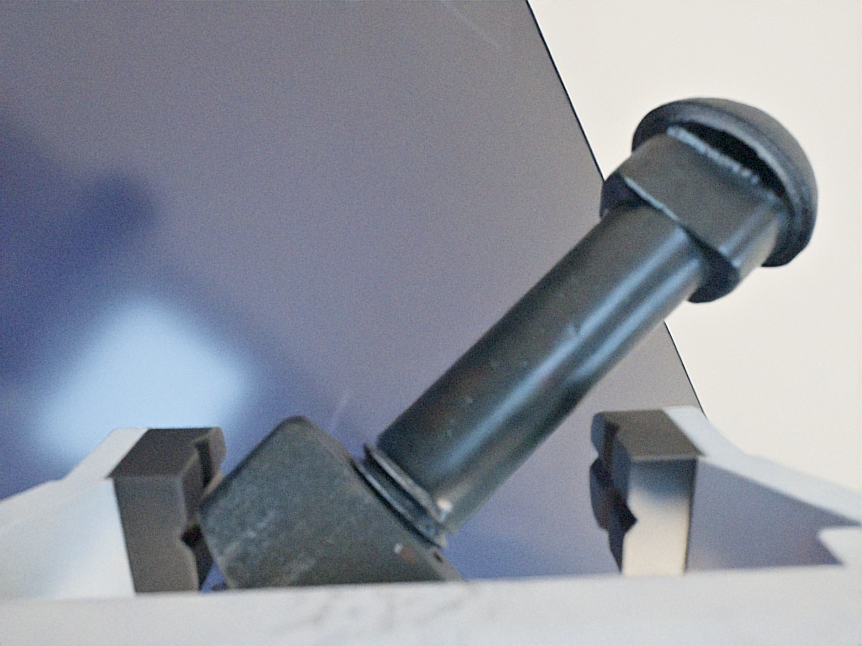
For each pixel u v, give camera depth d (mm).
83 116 143
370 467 86
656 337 390
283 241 185
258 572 74
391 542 74
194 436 87
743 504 73
